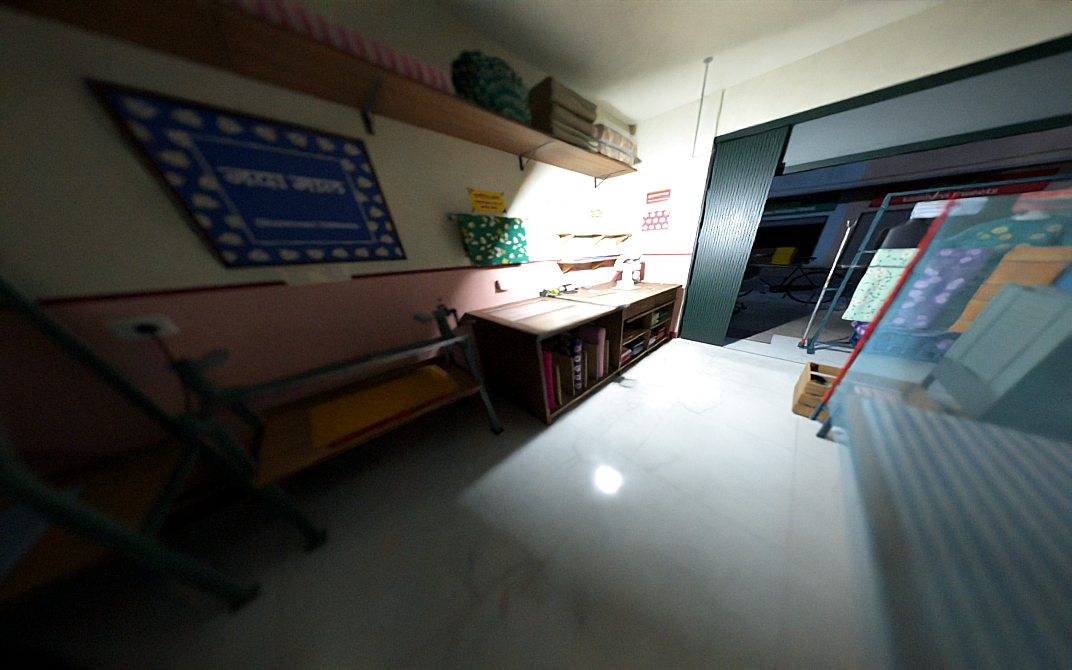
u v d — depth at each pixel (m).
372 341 1.277
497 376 1.715
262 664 0.645
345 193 1.040
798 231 11.135
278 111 0.866
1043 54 1.091
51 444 0.749
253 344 0.984
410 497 1.074
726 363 2.160
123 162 0.704
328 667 0.637
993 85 1.197
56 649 0.684
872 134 1.472
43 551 0.568
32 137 0.617
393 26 1.004
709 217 2.127
